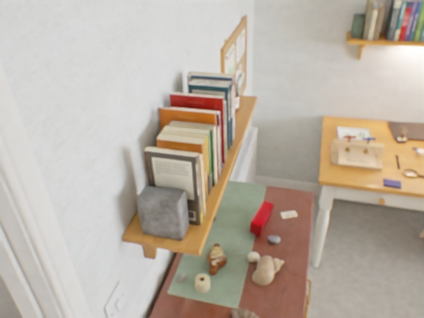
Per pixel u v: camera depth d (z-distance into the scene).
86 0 0.731
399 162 2.268
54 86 0.670
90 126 0.796
